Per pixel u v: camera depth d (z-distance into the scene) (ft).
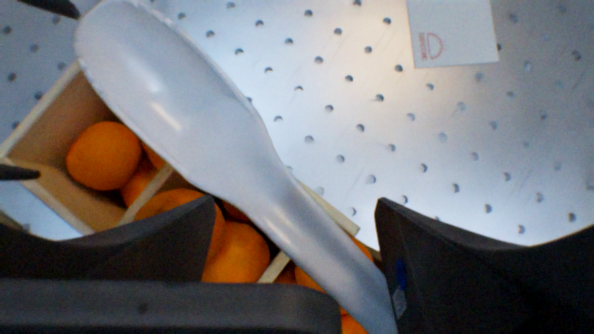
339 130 1.704
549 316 0.174
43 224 1.655
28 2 0.460
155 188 0.852
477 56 1.740
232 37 1.764
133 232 0.284
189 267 0.388
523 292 0.191
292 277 0.983
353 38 1.761
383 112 1.713
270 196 0.471
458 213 1.652
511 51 1.749
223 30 1.769
